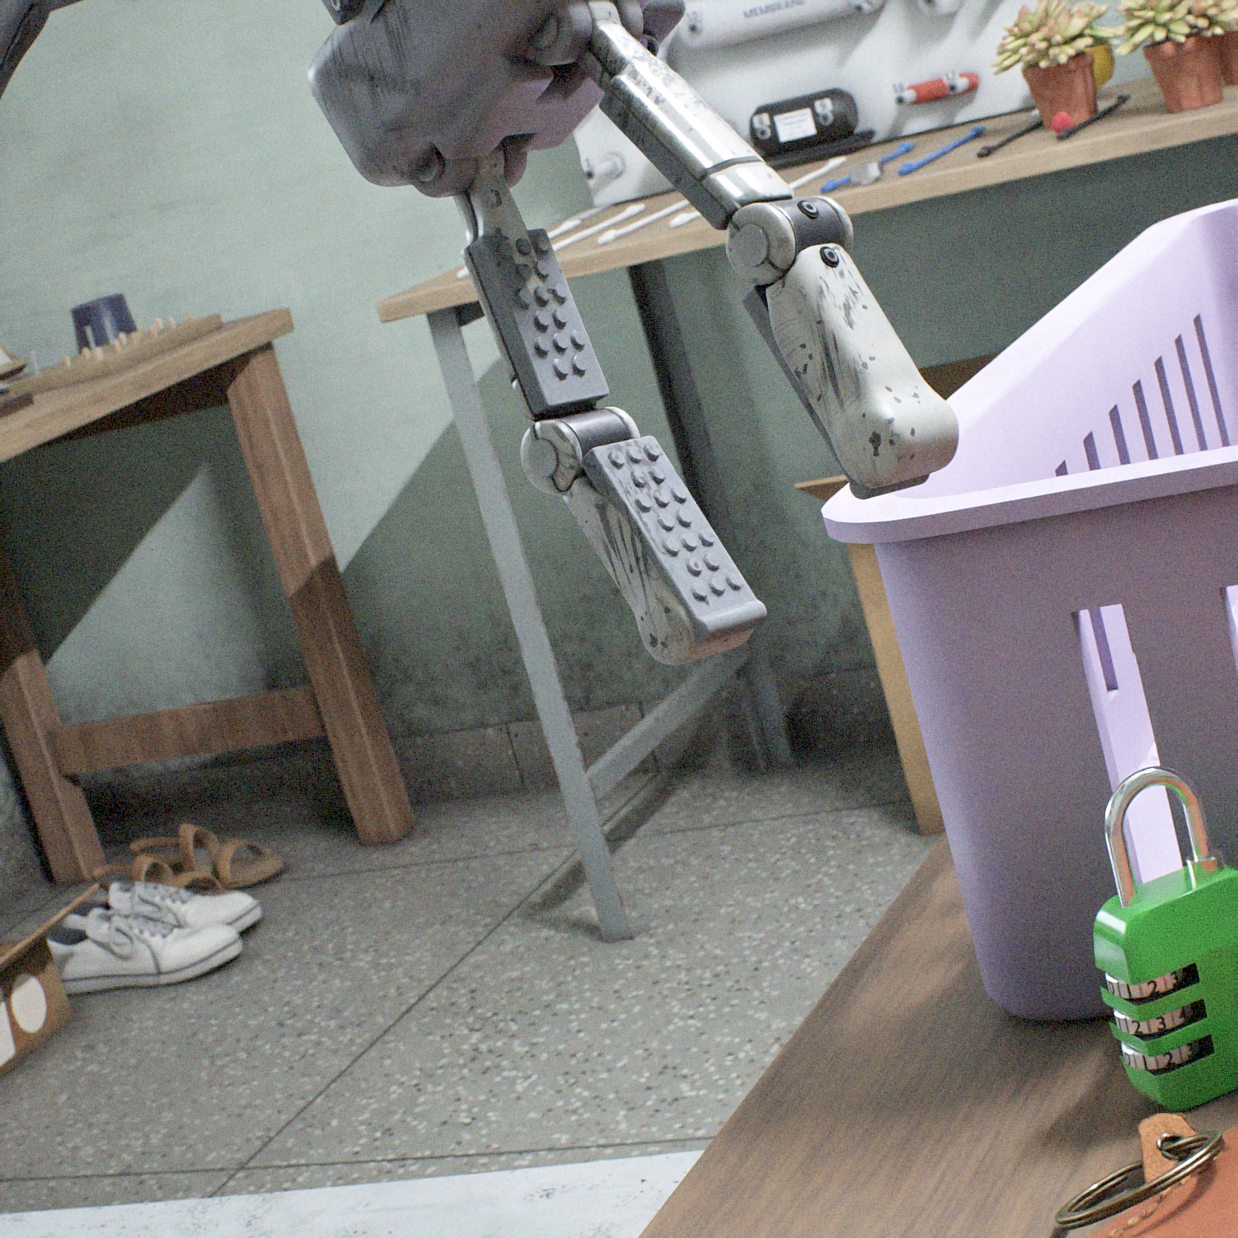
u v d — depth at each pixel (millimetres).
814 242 403
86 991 3479
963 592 503
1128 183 3298
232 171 3765
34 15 410
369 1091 2883
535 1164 2579
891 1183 478
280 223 3760
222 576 3969
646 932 3146
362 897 3579
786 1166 497
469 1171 2604
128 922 3458
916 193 2708
